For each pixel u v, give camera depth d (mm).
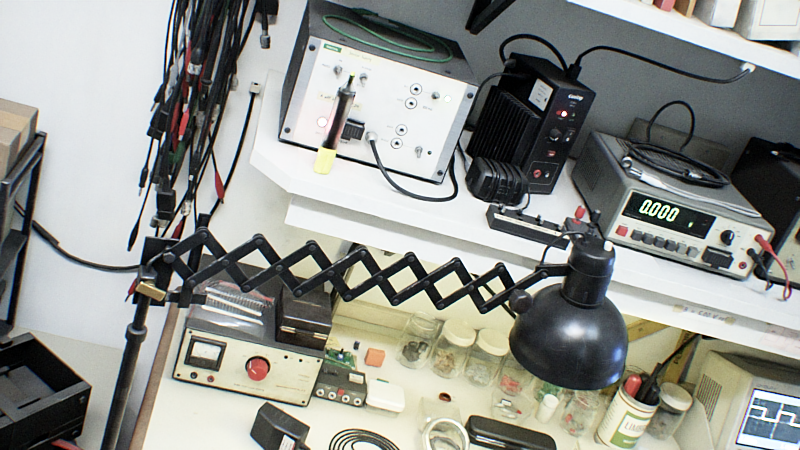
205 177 1425
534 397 1536
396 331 1587
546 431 1459
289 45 1335
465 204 1118
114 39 1313
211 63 1160
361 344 1503
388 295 938
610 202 1161
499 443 1362
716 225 1151
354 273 1526
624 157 1186
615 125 1431
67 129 1372
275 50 1337
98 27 1304
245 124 1372
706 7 1039
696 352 1654
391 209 1046
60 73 1331
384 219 1080
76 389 1177
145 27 1308
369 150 1105
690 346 1616
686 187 1187
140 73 1340
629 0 997
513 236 1080
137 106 1363
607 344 987
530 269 1126
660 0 1020
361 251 893
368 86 1066
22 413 1106
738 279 1205
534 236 1082
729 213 1149
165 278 862
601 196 1189
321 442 1254
